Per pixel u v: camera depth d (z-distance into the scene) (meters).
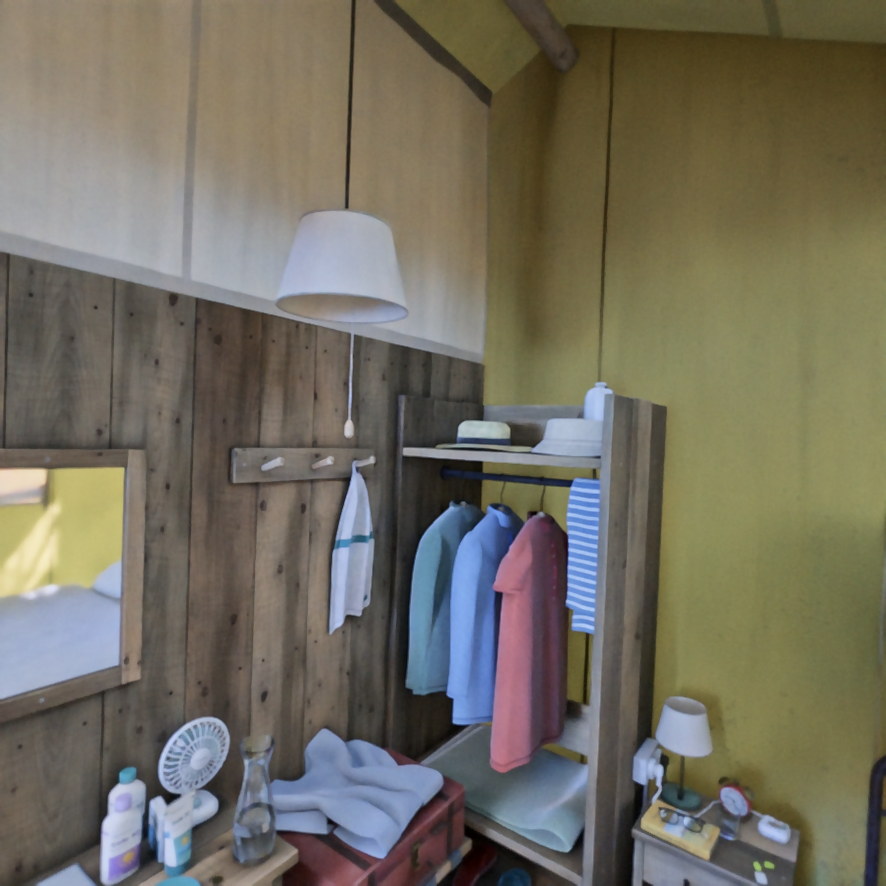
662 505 2.082
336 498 1.818
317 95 1.716
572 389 2.297
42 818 1.182
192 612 1.434
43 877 1.173
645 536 1.866
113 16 1.253
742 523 1.926
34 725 1.163
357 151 1.844
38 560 1.148
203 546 1.451
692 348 2.022
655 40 2.112
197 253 1.439
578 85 2.291
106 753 1.281
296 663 1.714
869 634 1.719
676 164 2.066
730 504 1.948
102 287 1.231
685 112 2.047
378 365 1.952
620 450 1.630
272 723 1.651
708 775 1.985
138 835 1.197
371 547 1.917
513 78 2.476
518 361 2.449
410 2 2.024
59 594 1.181
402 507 2.040
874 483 1.712
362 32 1.845
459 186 2.273
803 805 1.816
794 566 1.835
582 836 1.780
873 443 1.715
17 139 1.131
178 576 1.401
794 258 1.846
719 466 1.969
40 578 1.152
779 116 1.876
